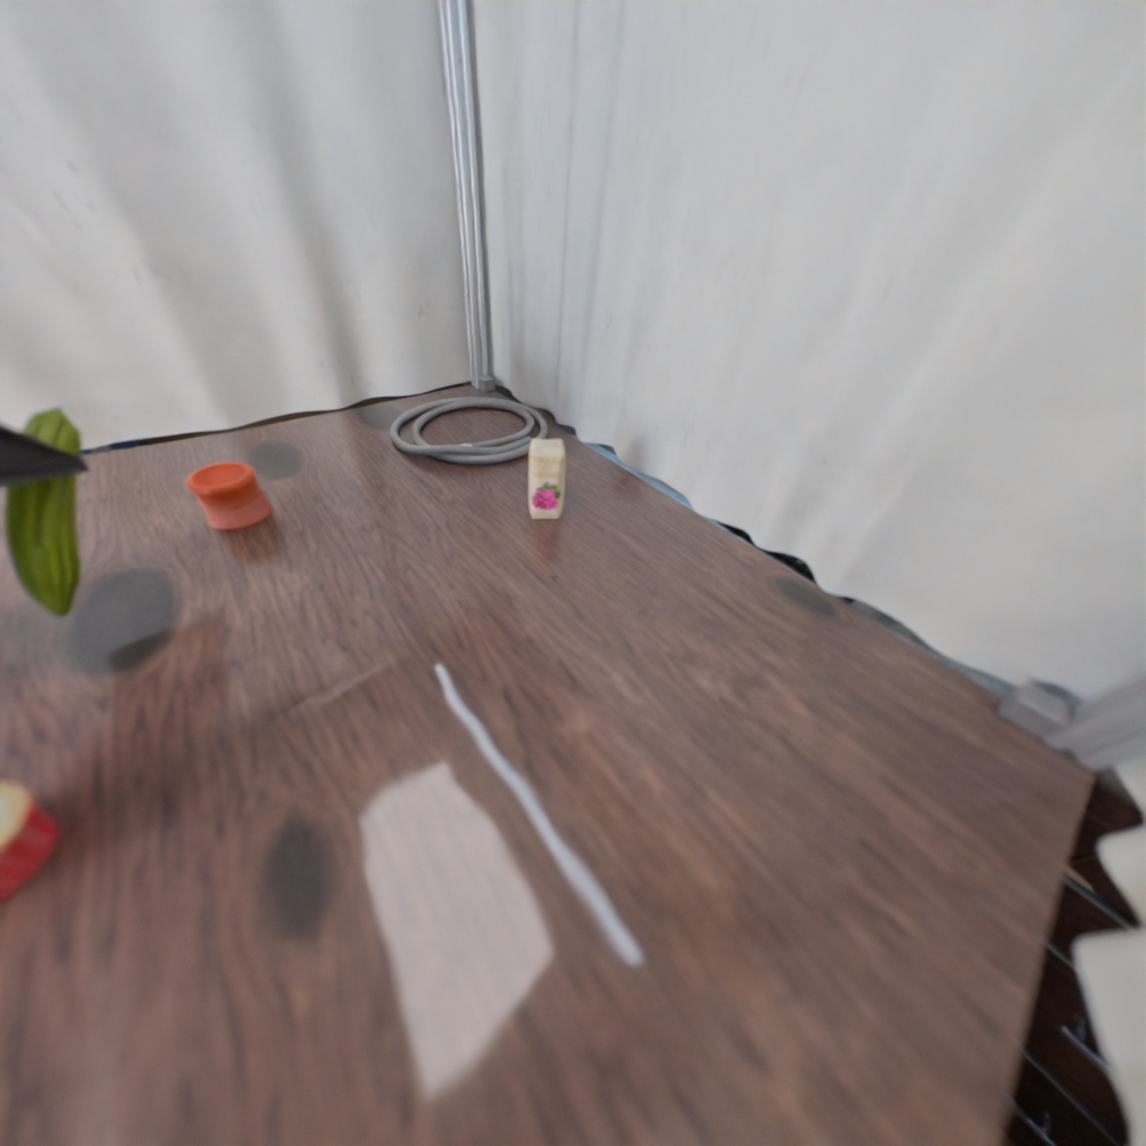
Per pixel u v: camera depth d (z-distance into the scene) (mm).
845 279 406
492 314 872
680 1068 231
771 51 396
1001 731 388
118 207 560
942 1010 255
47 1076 225
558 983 249
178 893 273
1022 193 325
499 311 861
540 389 854
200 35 538
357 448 712
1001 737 383
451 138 700
